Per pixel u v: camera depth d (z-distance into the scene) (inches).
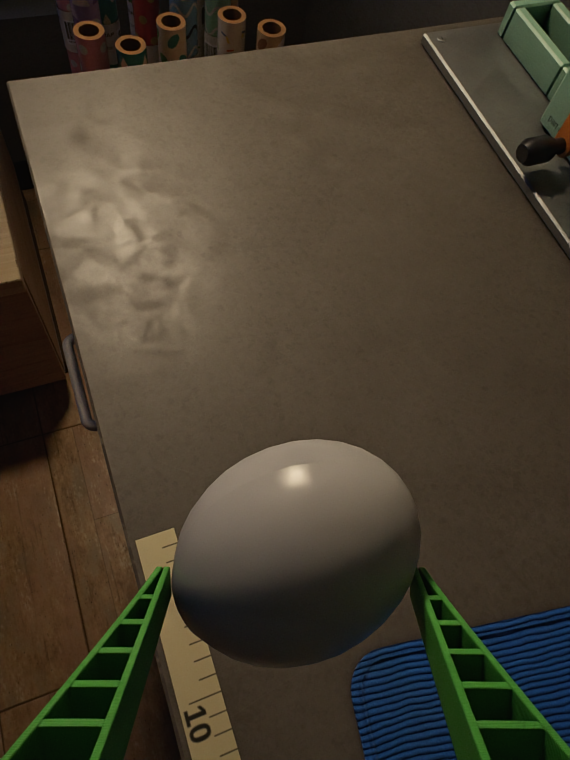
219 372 17.60
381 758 13.56
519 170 22.31
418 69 25.03
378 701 14.07
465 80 24.29
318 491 6.30
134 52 32.96
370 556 6.17
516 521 16.57
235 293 18.92
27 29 51.38
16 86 21.90
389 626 14.94
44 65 54.46
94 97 22.12
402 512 6.54
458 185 22.23
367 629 6.48
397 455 17.05
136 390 17.03
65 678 44.67
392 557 6.31
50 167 20.37
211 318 18.40
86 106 21.86
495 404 18.18
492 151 23.28
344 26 52.85
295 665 6.64
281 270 19.54
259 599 6.10
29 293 41.44
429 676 14.44
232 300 18.79
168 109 22.29
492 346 19.13
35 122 21.22
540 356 19.17
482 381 18.49
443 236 21.01
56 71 55.30
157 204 20.19
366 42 25.44
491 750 4.99
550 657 14.96
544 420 18.12
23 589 47.06
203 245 19.63
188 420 16.80
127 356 17.49
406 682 14.32
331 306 19.12
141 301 18.39
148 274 18.87
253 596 6.11
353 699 14.03
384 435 17.29
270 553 6.10
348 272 19.82
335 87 23.92
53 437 52.83
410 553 6.54
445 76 24.80
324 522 6.14
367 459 6.83
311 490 6.31
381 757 13.57
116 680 5.44
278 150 21.99
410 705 14.11
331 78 24.14
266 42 35.28
